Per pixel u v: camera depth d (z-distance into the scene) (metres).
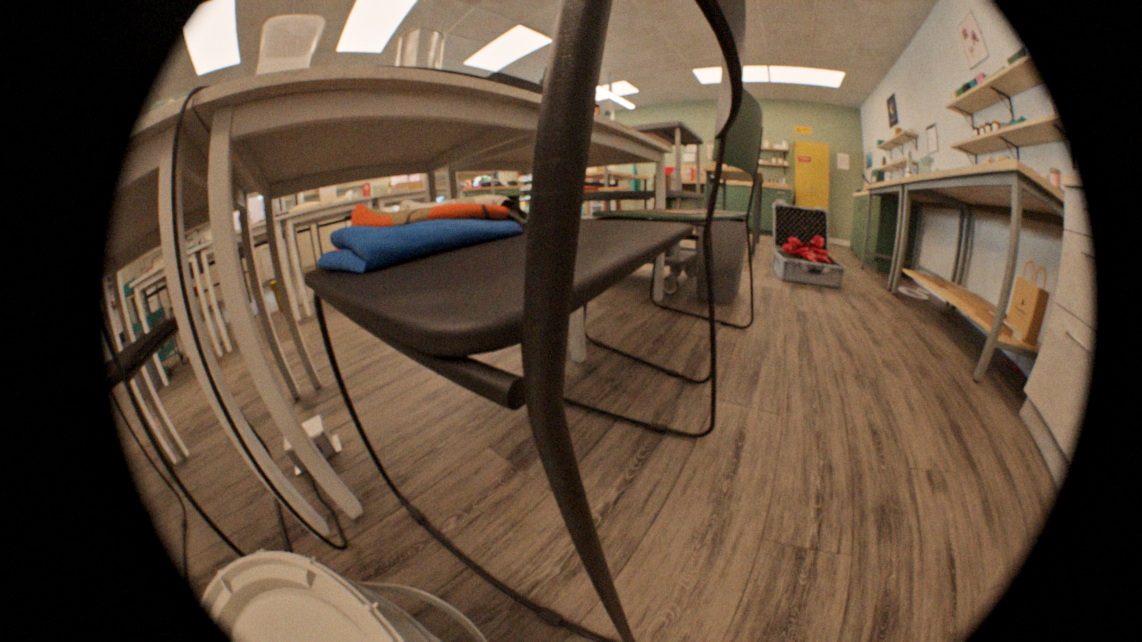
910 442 0.367
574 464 0.079
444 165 0.845
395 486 0.409
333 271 0.201
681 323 1.142
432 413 0.640
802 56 2.121
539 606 0.243
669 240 0.253
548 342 0.062
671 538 0.352
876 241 2.051
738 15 0.099
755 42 2.170
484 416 0.647
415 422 0.599
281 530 0.183
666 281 1.467
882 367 0.678
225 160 0.099
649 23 2.175
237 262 0.158
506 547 0.336
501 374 0.080
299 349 0.595
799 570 0.236
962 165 0.741
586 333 1.025
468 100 0.409
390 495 0.385
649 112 5.294
